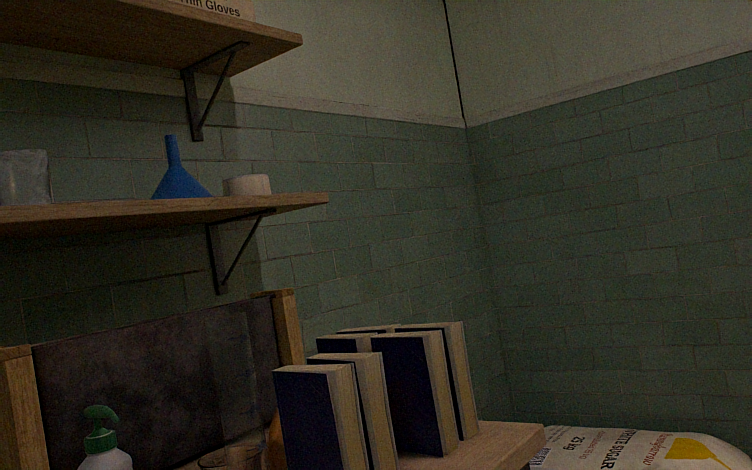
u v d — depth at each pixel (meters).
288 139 1.480
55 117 1.040
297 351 1.183
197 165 1.259
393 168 1.815
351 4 1.768
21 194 0.981
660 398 1.895
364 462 0.767
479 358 2.066
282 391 0.803
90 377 0.884
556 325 2.073
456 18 2.198
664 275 1.856
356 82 1.736
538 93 2.043
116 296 1.083
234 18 1.088
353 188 1.653
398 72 1.917
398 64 1.923
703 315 1.803
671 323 1.857
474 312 2.081
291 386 0.788
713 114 1.741
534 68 2.044
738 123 1.707
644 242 1.882
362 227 1.661
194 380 1.020
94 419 0.717
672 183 1.820
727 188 1.737
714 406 1.807
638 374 1.928
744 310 1.739
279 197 1.116
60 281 1.010
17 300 0.955
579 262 2.007
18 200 0.976
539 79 2.037
